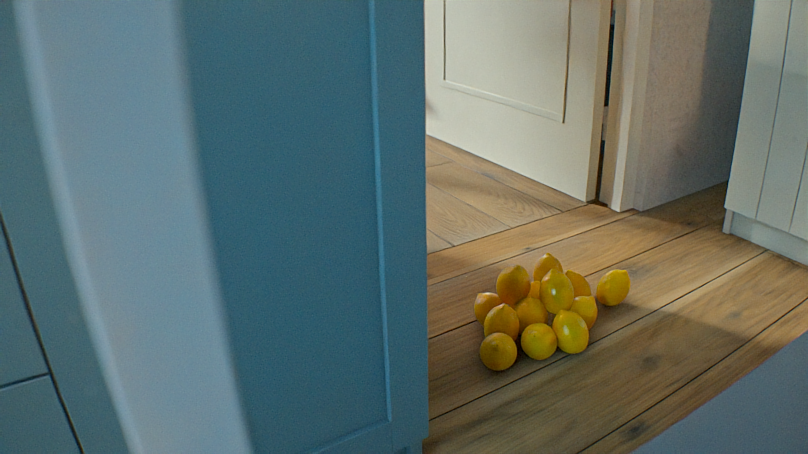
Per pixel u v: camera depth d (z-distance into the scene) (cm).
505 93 184.9
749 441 52.4
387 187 60.7
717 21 153.0
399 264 64.9
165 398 21.4
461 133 209.8
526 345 100.4
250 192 53.8
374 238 63.0
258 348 59.7
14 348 45.4
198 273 20.5
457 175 188.3
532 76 172.8
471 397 95.1
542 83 169.9
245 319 57.8
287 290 59.4
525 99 177.7
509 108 184.9
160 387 21.2
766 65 125.5
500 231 151.1
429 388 97.3
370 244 62.9
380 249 63.4
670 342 106.5
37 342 46.5
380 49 55.1
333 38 53.1
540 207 164.5
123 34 16.7
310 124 54.8
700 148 167.4
